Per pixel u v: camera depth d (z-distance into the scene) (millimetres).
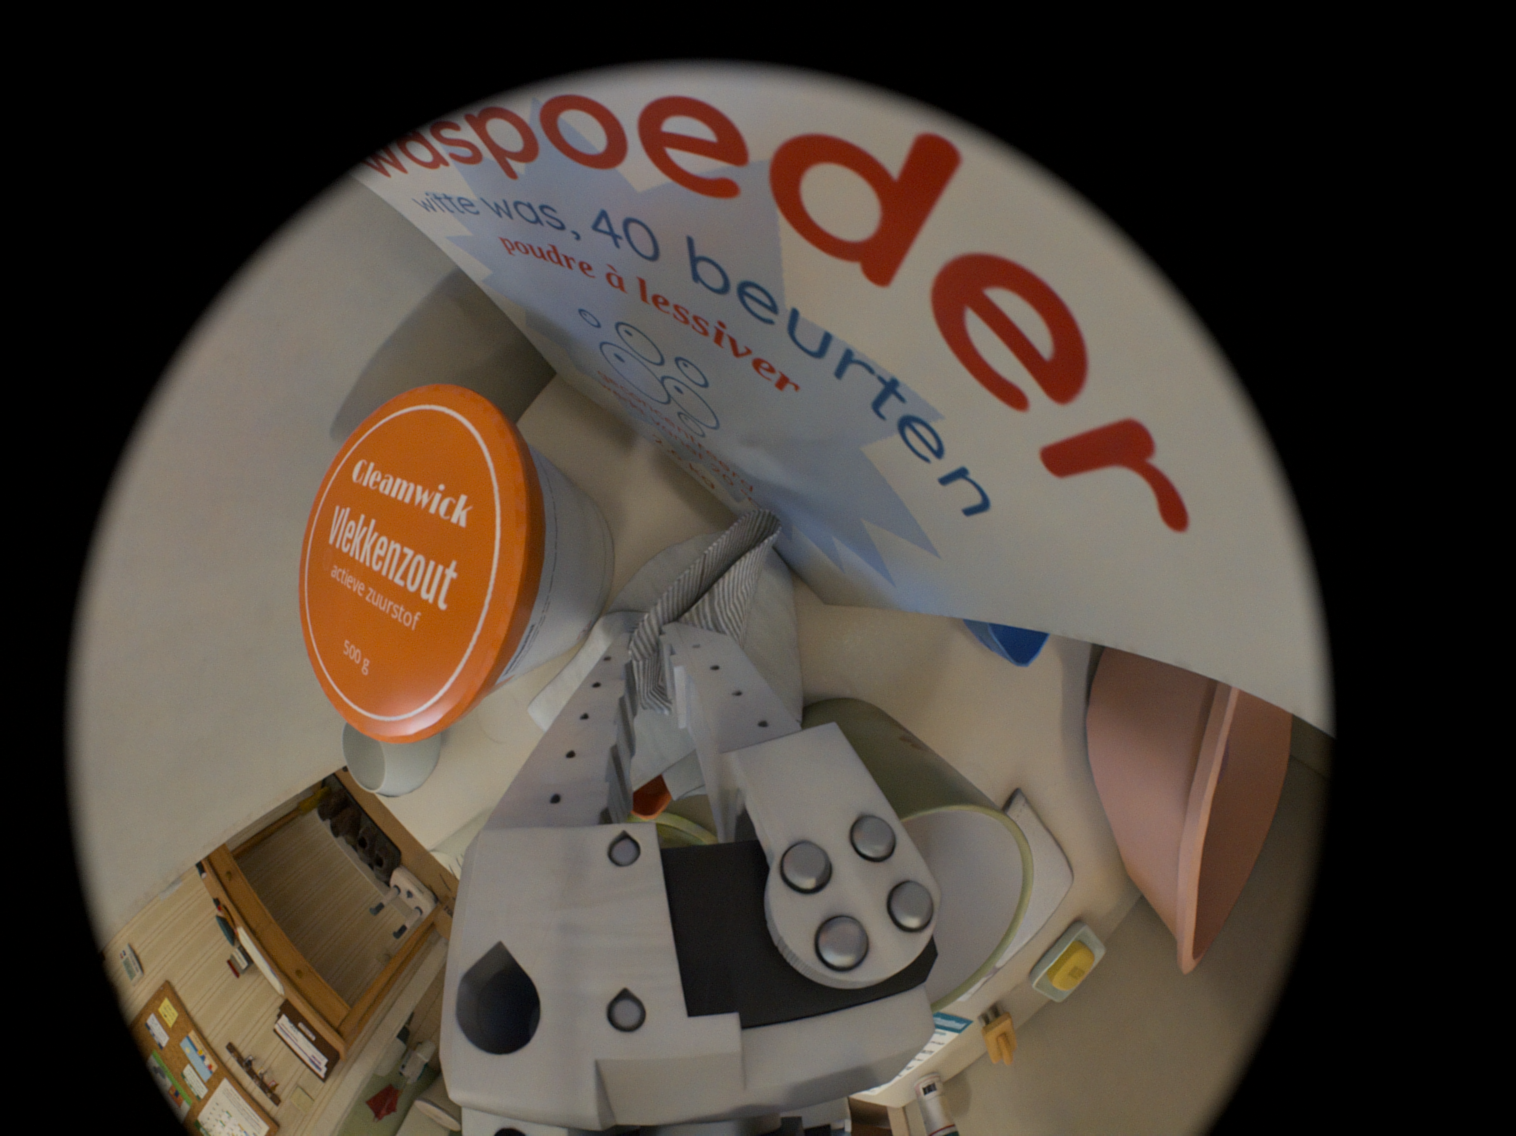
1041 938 255
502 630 96
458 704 102
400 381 103
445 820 251
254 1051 410
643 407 126
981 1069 305
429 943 1411
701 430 107
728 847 57
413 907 1363
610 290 50
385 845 1323
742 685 85
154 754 53
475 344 121
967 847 149
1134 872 197
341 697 104
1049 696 199
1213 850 147
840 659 206
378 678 101
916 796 103
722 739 74
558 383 170
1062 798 217
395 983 1137
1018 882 107
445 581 92
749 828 69
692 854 57
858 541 91
